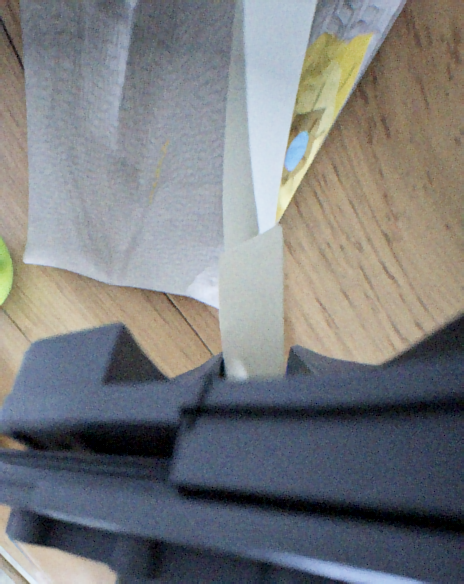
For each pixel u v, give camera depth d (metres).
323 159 0.158
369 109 0.150
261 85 0.110
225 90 0.147
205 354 0.223
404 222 0.156
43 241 0.209
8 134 0.215
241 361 0.102
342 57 0.134
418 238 0.157
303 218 0.166
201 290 0.182
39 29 0.167
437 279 0.160
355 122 0.152
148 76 0.168
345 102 0.149
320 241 0.167
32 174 0.195
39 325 0.276
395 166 0.152
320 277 0.173
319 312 0.180
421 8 0.141
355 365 0.066
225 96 0.148
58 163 0.183
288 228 0.170
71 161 0.182
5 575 0.558
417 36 0.143
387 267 0.163
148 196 0.186
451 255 0.156
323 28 0.133
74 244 0.205
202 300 0.202
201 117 0.154
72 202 0.191
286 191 0.151
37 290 0.259
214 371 0.096
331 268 0.170
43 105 0.176
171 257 0.181
